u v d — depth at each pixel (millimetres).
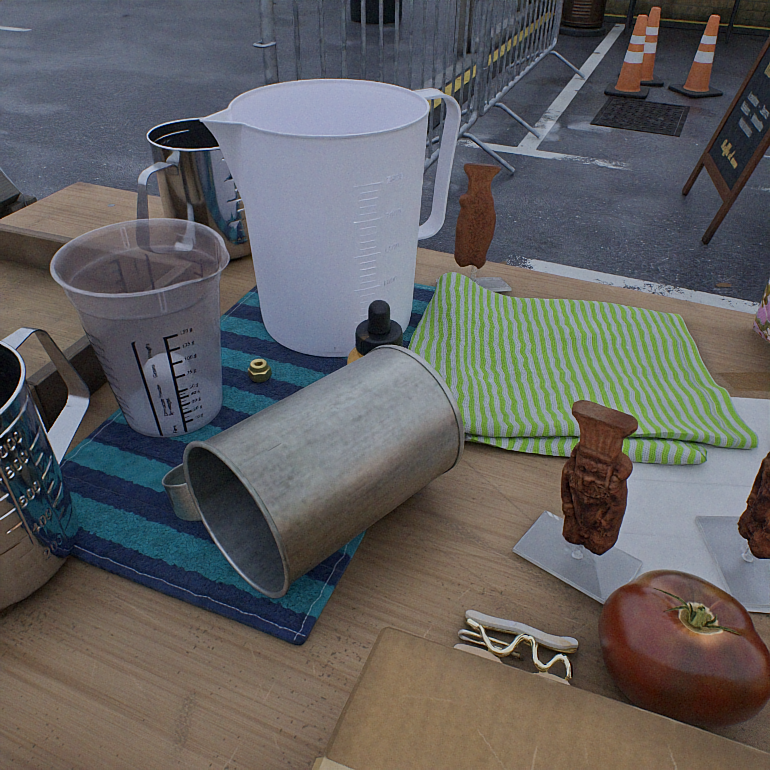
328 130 617
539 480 487
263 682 365
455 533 448
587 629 392
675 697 319
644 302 687
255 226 546
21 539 374
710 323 656
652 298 693
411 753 241
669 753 242
